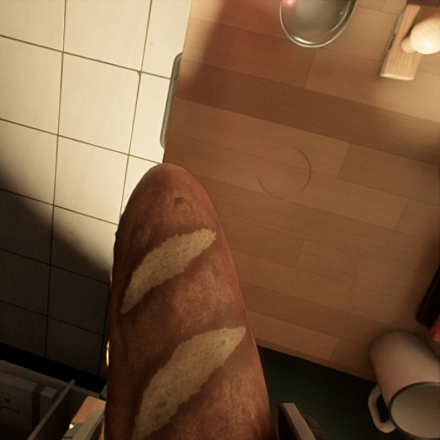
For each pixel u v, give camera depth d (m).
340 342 0.437
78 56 1.122
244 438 0.120
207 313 0.134
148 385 0.122
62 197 1.316
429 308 0.387
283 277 0.420
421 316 0.395
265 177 0.382
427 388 0.407
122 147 1.201
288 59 0.337
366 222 0.378
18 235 1.420
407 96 0.329
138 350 0.128
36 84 1.180
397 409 0.389
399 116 0.336
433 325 0.368
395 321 0.412
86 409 0.363
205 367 0.127
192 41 0.348
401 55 0.304
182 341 0.126
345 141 0.353
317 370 0.507
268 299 0.435
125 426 0.123
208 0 0.333
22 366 1.568
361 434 0.419
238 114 0.364
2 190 1.359
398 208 0.366
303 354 0.454
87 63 1.123
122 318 0.136
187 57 0.354
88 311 1.490
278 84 0.347
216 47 0.346
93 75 1.133
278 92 0.350
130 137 1.184
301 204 0.385
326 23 0.307
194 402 0.118
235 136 0.373
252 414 0.127
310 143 0.361
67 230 1.365
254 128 0.366
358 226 0.381
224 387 0.124
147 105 1.133
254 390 0.133
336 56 0.329
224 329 0.135
